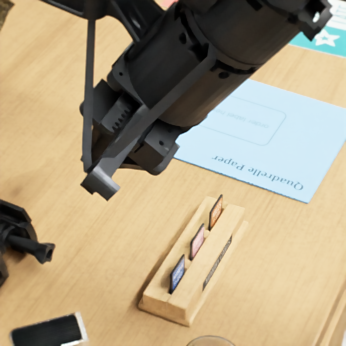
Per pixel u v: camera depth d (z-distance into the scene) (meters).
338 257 0.789
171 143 0.554
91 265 0.776
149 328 0.730
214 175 0.860
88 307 0.743
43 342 0.712
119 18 0.528
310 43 1.017
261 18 0.475
